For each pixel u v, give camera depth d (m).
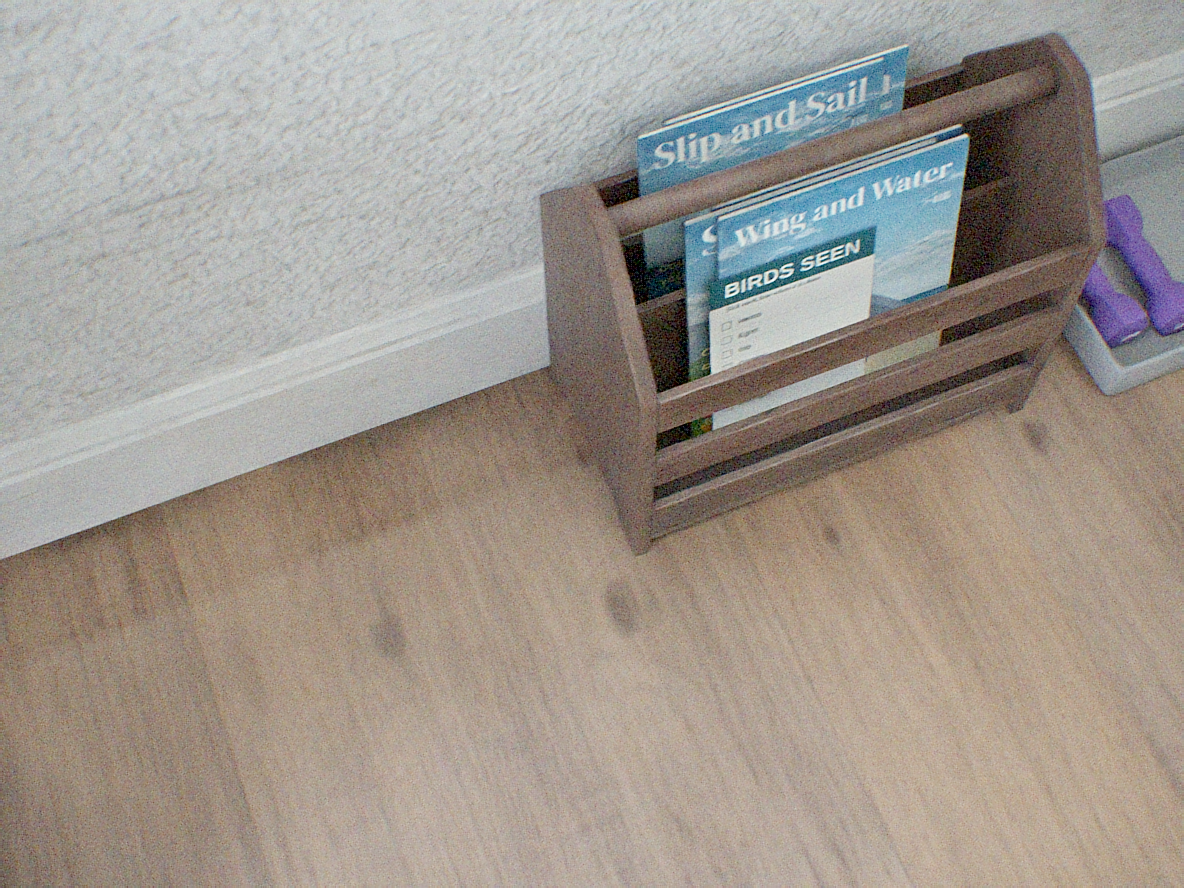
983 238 1.219
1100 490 1.275
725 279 1.088
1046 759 1.162
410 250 1.139
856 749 1.168
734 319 1.124
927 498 1.273
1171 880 1.115
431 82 0.991
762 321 1.139
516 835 1.138
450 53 0.974
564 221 1.051
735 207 1.048
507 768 1.164
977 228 1.200
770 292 1.117
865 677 1.196
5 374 1.072
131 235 1.001
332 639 1.217
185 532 1.265
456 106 1.021
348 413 1.276
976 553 1.248
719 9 1.041
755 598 1.230
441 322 1.220
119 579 1.244
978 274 1.272
